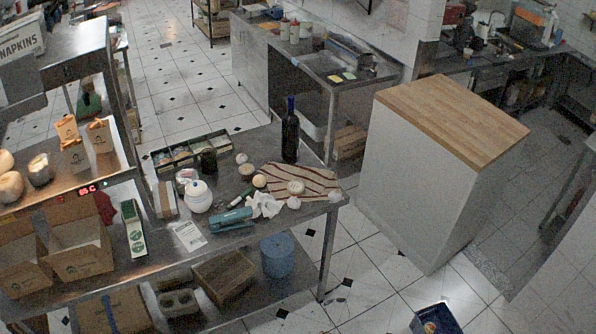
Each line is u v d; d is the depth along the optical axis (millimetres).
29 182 902
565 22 3760
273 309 1909
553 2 3808
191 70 4179
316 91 3280
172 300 1559
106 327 1364
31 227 945
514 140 1699
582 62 3321
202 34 5216
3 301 822
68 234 1037
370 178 2293
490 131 1746
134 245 1088
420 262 2117
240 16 3105
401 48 2220
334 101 2141
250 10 3045
